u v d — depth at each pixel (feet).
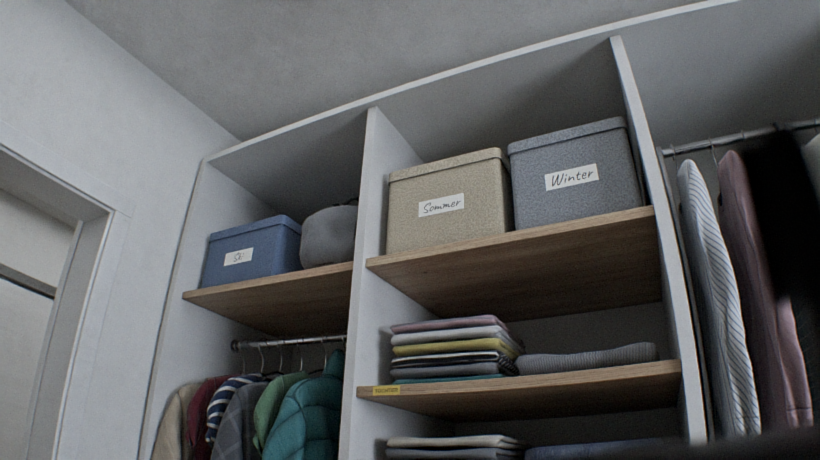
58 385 3.450
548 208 3.286
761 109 3.923
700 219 2.662
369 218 3.816
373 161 4.042
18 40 3.378
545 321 4.569
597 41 3.480
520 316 4.549
